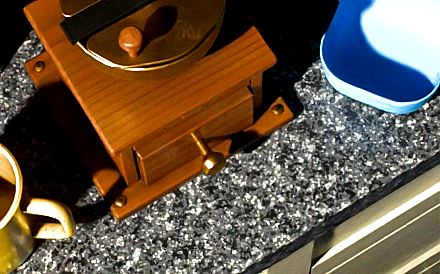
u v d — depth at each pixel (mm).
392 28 1043
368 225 1197
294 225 988
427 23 1035
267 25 1054
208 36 866
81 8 873
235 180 1003
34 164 1012
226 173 1006
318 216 991
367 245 1231
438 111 1022
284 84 1034
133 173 973
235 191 1000
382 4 1041
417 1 1023
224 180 1003
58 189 1004
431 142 1012
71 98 1020
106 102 911
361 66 1032
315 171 1005
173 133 946
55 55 926
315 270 1197
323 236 1137
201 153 968
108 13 870
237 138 1004
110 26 867
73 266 980
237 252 981
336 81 988
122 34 837
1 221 893
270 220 990
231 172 1006
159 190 989
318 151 1011
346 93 1002
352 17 1042
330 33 1015
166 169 981
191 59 869
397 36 1041
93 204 998
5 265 956
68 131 1009
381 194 1020
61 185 1005
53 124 1025
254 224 989
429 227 1355
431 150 1009
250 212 993
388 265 1399
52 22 936
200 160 997
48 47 929
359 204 1007
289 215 991
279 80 1035
